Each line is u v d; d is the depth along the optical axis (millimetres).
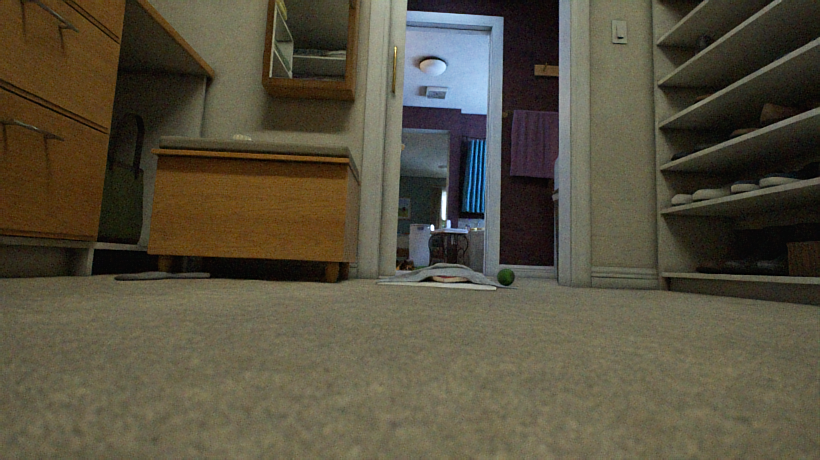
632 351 347
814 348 399
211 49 1694
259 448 143
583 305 785
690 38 1687
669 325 532
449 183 5539
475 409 191
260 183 1213
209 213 1197
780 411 206
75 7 979
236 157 1196
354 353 298
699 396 226
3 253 887
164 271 1197
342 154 1222
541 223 2926
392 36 1780
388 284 1195
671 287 1634
